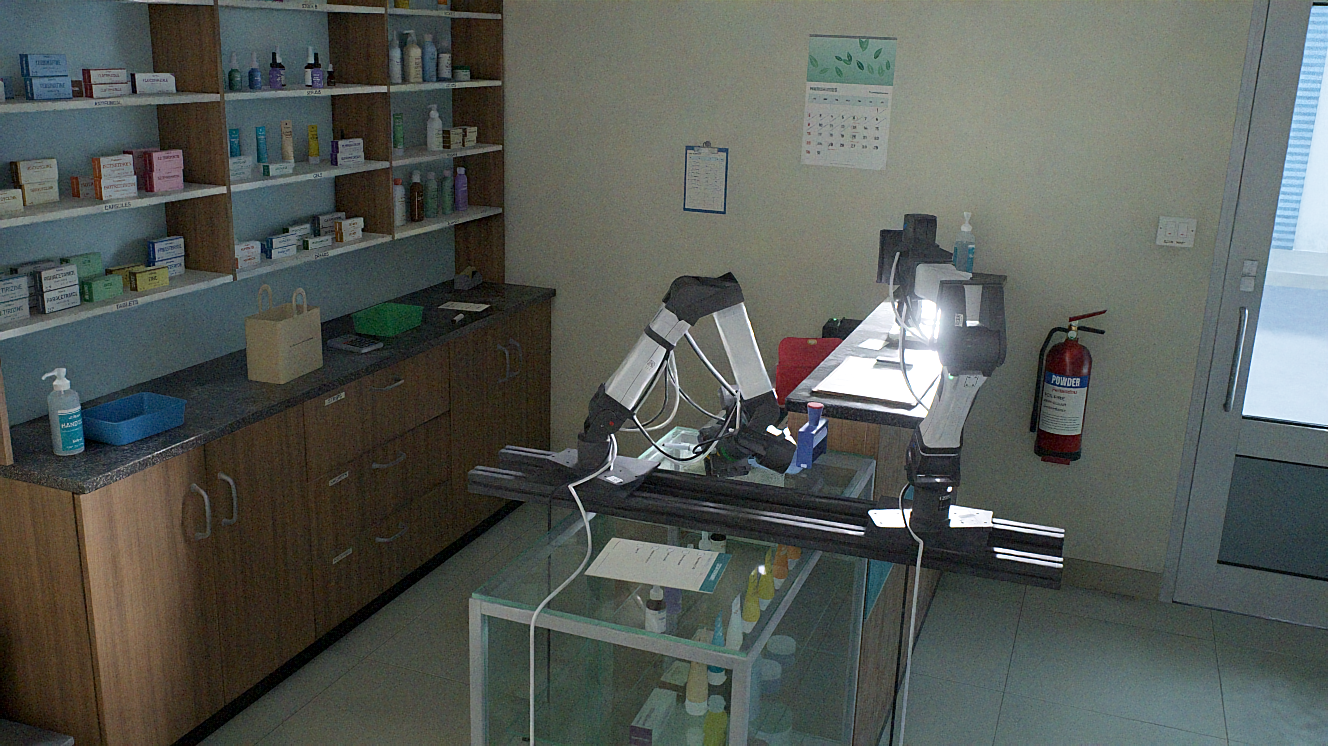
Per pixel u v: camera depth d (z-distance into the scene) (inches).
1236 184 143.58
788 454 86.34
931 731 127.44
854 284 164.30
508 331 169.17
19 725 106.34
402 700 130.15
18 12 107.49
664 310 82.44
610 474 84.81
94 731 106.85
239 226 138.30
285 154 140.36
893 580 115.84
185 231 126.81
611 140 172.32
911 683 136.87
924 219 80.12
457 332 154.23
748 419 86.09
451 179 170.73
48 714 108.65
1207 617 155.07
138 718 109.97
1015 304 156.97
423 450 151.50
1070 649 145.73
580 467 85.19
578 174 175.56
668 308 82.16
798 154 162.73
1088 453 158.21
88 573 102.22
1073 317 150.53
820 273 165.70
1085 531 160.91
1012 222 154.55
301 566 130.47
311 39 146.12
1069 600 158.65
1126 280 151.16
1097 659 143.54
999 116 151.95
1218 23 140.38
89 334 119.72
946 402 73.13
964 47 151.46
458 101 177.78
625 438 183.54
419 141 171.34
